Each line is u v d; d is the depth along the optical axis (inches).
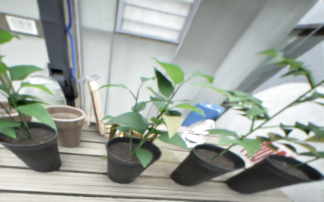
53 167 10.53
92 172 11.92
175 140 6.03
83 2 42.06
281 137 7.44
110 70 58.97
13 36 4.52
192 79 61.92
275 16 44.26
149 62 56.14
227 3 41.93
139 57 54.64
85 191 10.10
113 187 10.74
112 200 9.86
